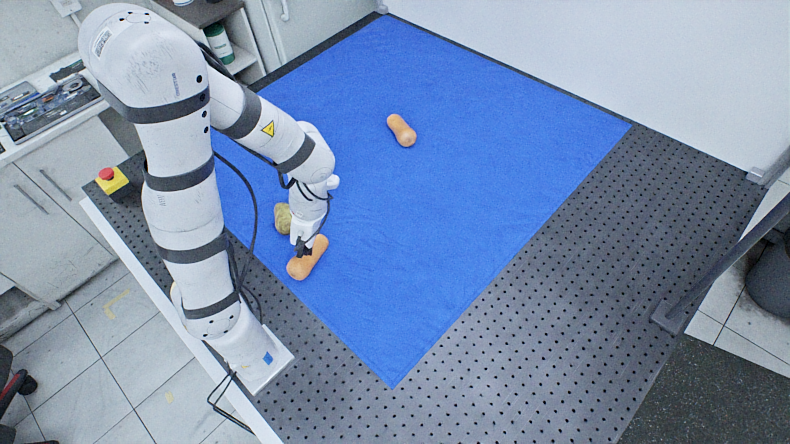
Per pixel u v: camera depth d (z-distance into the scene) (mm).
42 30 1736
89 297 1998
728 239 1067
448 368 931
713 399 1550
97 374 1778
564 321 974
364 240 1141
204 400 1687
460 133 1352
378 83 1529
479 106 1420
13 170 1537
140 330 1882
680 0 1049
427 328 987
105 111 2080
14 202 1594
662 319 948
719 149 1203
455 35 1632
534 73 1487
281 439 871
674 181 1185
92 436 1634
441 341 967
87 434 1640
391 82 1527
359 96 1494
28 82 1717
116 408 1691
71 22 1794
